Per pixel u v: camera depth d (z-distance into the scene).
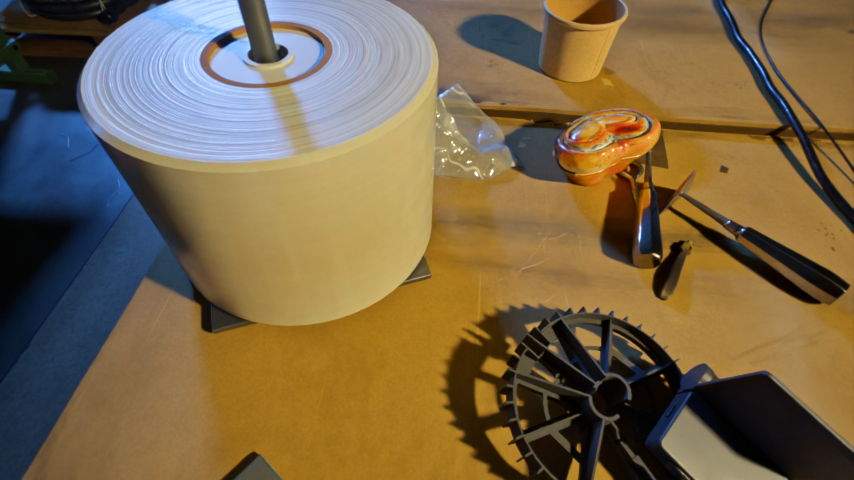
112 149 0.261
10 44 1.954
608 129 0.464
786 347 0.381
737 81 0.597
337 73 0.301
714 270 0.427
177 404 0.345
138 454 0.324
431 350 0.374
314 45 0.328
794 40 0.661
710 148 0.534
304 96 0.284
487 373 0.363
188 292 0.405
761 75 0.597
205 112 0.272
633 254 0.420
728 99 0.572
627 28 0.679
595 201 0.479
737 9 0.717
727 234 0.454
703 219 0.466
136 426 0.335
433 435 0.333
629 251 0.440
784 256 0.408
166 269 0.419
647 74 0.605
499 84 0.587
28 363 1.270
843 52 0.642
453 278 0.418
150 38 0.322
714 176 0.505
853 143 0.542
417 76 0.302
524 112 0.562
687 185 0.458
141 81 0.289
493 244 0.443
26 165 1.754
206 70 0.299
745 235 0.426
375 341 0.378
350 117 0.273
